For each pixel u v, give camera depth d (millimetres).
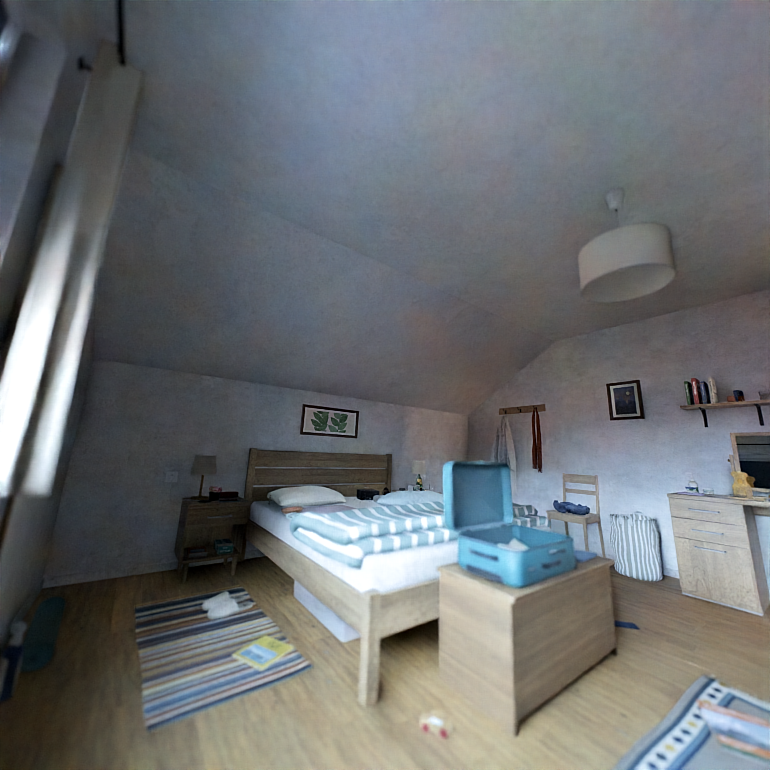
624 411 3452
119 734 1132
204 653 1584
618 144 1568
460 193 1897
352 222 2171
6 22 848
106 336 2456
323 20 1160
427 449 4511
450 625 1476
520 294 3030
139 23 1189
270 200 2008
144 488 2637
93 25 1200
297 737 1148
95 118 1062
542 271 2647
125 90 1156
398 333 3291
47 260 952
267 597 2226
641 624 2058
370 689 1315
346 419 3812
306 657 1596
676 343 3205
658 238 1575
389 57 1261
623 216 2023
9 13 845
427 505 2548
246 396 3204
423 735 1177
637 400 3376
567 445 3864
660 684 1502
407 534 1726
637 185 1794
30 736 1111
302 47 1240
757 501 2326
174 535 2708
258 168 1783
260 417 3253
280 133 1581
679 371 3154
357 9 1128
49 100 980
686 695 1426
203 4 1131
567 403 3939
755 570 2315
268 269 2402
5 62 850
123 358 2642
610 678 1530
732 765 1101
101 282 2156
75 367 975
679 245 2269
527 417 4317
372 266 2621
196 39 1229
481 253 2446
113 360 2631
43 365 931
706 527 2507
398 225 2182
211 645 1650
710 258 2397
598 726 1249
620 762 1095
